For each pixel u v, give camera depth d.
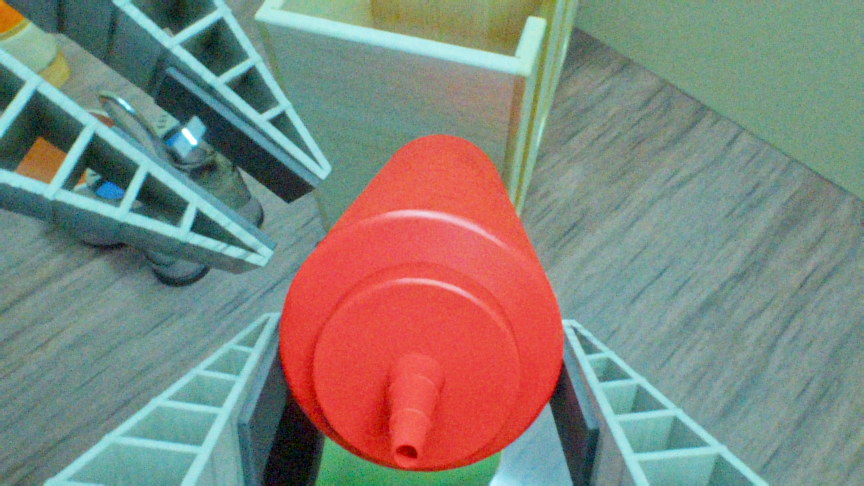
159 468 0.087
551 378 0.113
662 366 0.425
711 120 0.545
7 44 0.519
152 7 0.104
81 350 0.439
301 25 0.250
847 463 0.389
